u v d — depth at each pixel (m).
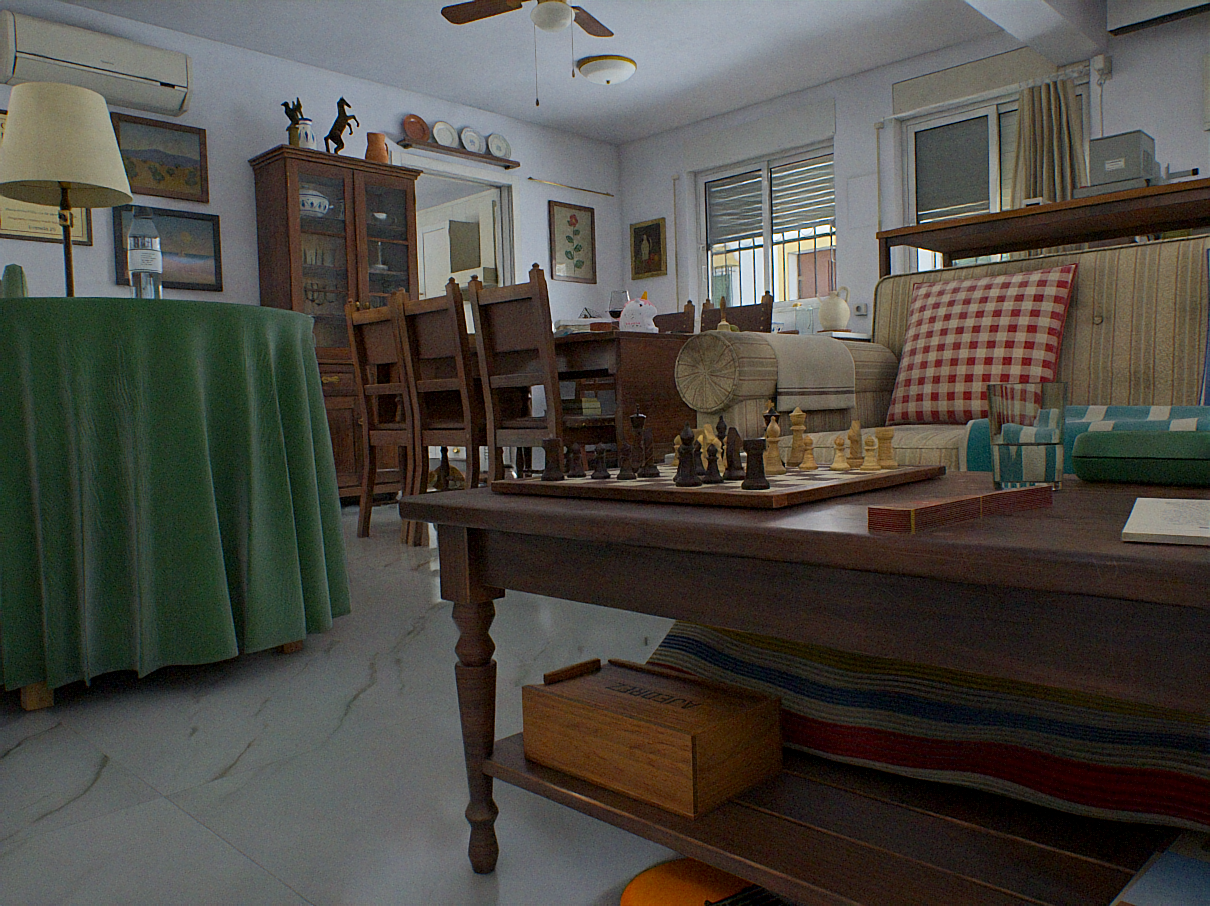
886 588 0.656
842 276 5.790
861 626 0.671
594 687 0.997
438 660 1.895
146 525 1.651
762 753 0.912
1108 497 0.785
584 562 0.871
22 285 2.721
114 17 4.478
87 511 1.601
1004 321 2.097
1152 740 0.775
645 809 0.862
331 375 4.933
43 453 1.575
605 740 0.909
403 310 3.464
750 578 0.738
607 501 0.886
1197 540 0.529
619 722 0.894
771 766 0.924
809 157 6.056
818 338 2.167
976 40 5.126
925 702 0.950
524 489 0.971
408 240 5.264
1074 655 0.569
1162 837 0.772
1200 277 1.953
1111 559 0.511
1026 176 4.866
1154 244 2.040
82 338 1.595
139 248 1.728
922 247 2.780
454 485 4.442
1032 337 2.051
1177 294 1.978
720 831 0.813
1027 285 2.108
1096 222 2.448
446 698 1.642
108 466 1.648
